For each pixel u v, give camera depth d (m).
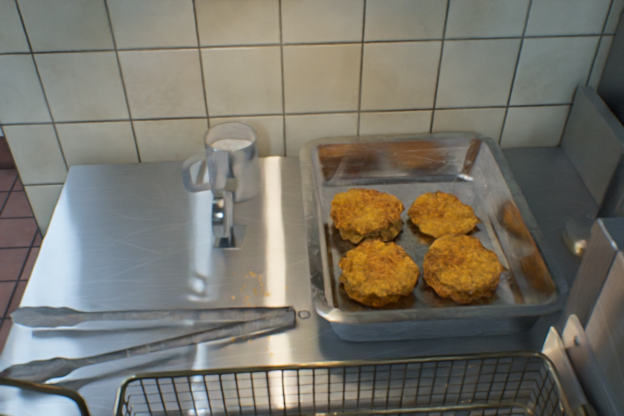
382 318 0.636
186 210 0.860
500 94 0.931
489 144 0.863
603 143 0.842
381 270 0.732
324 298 0.657
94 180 0.911
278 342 0.693
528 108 0.949
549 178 0.909
